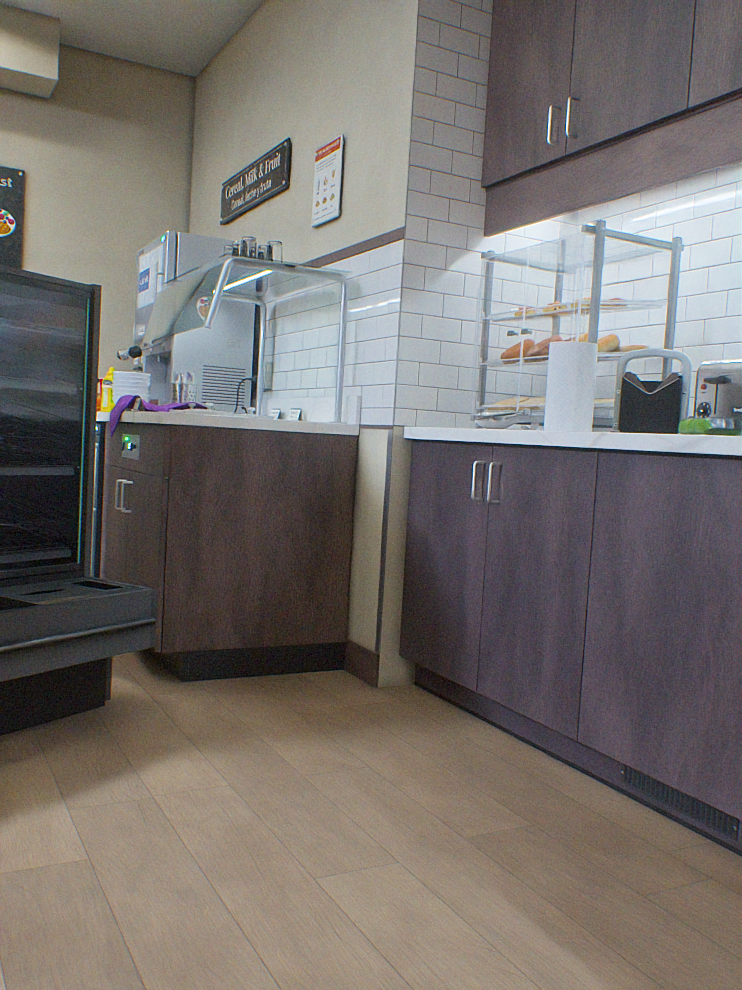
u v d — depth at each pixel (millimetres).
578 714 2195
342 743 2393
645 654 2004
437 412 2977
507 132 2851
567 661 2235
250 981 1332
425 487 2850
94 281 4796
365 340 3091
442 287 2946
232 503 2914
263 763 2215
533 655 2353
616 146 2450
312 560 3065
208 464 2866
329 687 2921
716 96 2121
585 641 2178
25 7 4241
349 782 2125
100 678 2569
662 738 1955
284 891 1600
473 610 2600
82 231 4747
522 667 2393
